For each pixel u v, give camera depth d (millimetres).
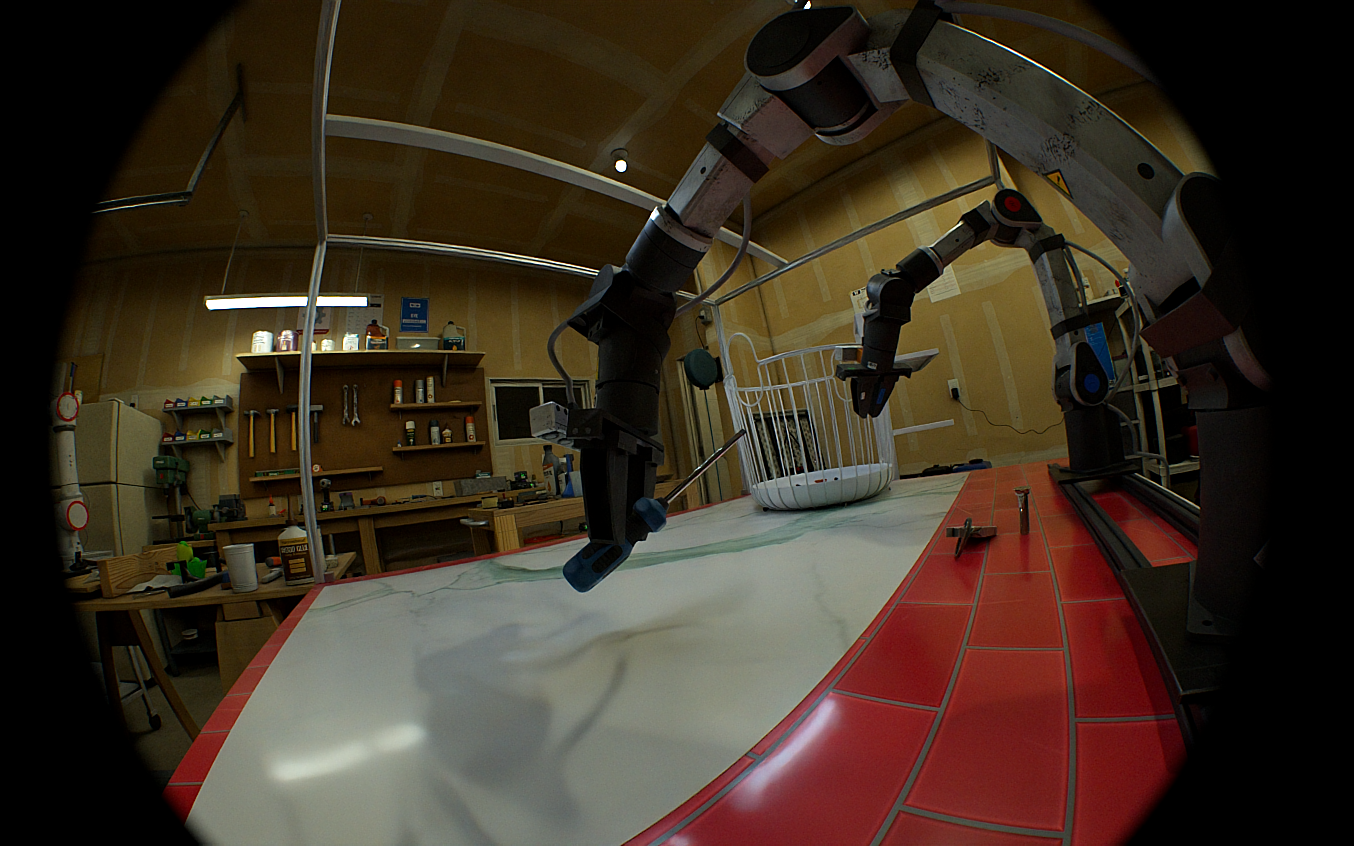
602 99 1660
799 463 2668
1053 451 1553
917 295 2151
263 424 1788
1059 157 86
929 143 1829
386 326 2477
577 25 1145
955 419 2045
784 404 3086
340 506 1886
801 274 2835
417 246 713
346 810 81
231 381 1644
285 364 1892
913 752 104
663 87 1626
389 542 2307
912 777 91
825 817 87
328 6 157
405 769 119
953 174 1768
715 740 146
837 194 2473
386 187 1850
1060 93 68
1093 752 54
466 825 92
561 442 334
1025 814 51
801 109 193
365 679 204
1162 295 75
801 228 2770
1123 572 114
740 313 2912
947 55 101
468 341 2916
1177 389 921
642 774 128
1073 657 107
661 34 1263
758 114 197
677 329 4023
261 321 1808
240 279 1671
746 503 1064
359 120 363
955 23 256
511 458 3033
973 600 209
